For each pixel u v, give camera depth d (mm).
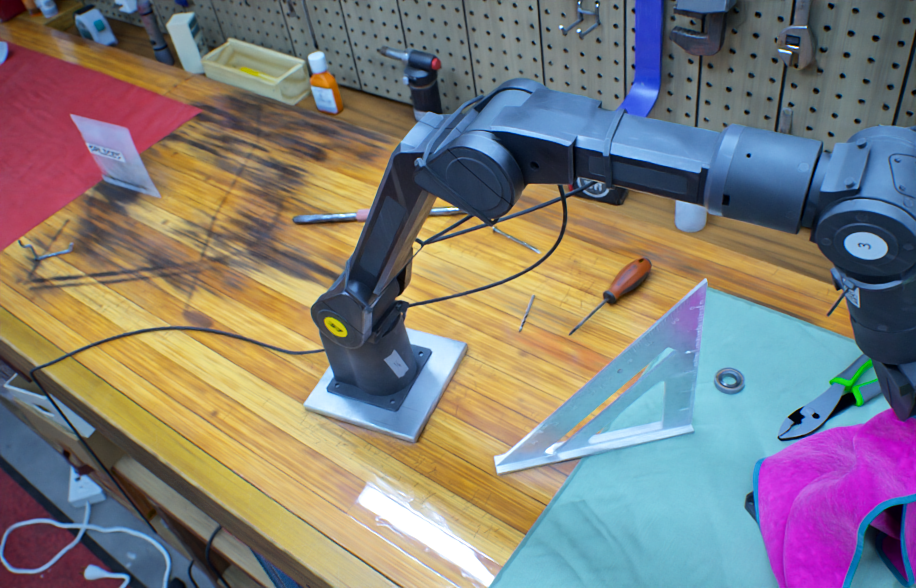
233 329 1007
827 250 484
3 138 1430
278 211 1164
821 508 651
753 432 806
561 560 739
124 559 1853
